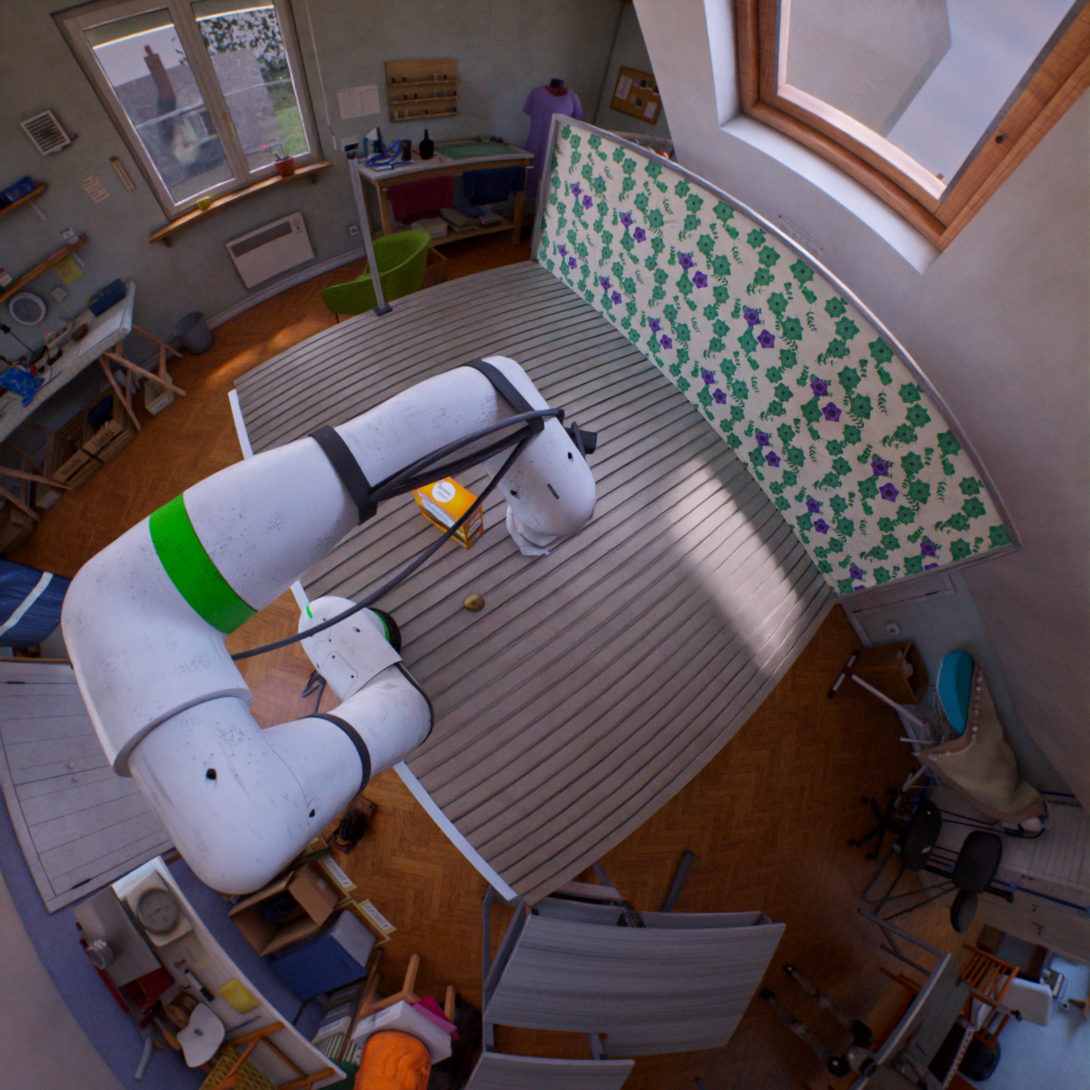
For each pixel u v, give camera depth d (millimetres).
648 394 1124
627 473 995
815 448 834
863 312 518
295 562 248
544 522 392
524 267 1244
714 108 558
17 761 408
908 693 1544
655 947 700
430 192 1727
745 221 600
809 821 1582
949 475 533
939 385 733
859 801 1660
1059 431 371
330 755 248
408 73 1155
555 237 1105
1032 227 195
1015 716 1045
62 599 700
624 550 923
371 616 630
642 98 1676
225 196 1207
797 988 1153
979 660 1225
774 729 1737
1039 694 783
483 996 653
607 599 889
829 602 998
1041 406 393
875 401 618
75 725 717
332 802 220
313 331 2041
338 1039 607
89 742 747
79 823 515
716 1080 855
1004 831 866
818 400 750
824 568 1003
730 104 544
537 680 792
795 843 1528
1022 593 758
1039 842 729
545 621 848
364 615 586
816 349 676
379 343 1013
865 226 553
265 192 1375
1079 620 481
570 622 845
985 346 468
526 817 690
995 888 788
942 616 1393
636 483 990
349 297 1419
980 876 799
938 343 624
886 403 597
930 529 628
